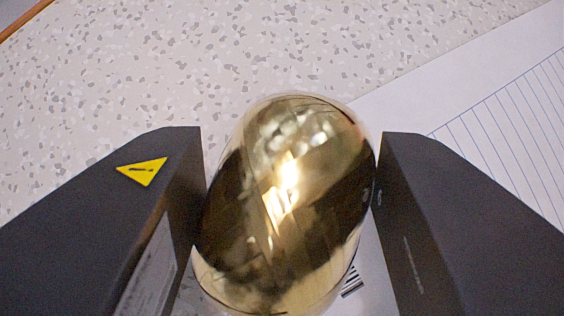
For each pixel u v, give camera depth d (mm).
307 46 138
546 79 146
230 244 78
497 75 143
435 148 85
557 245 52
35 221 56
